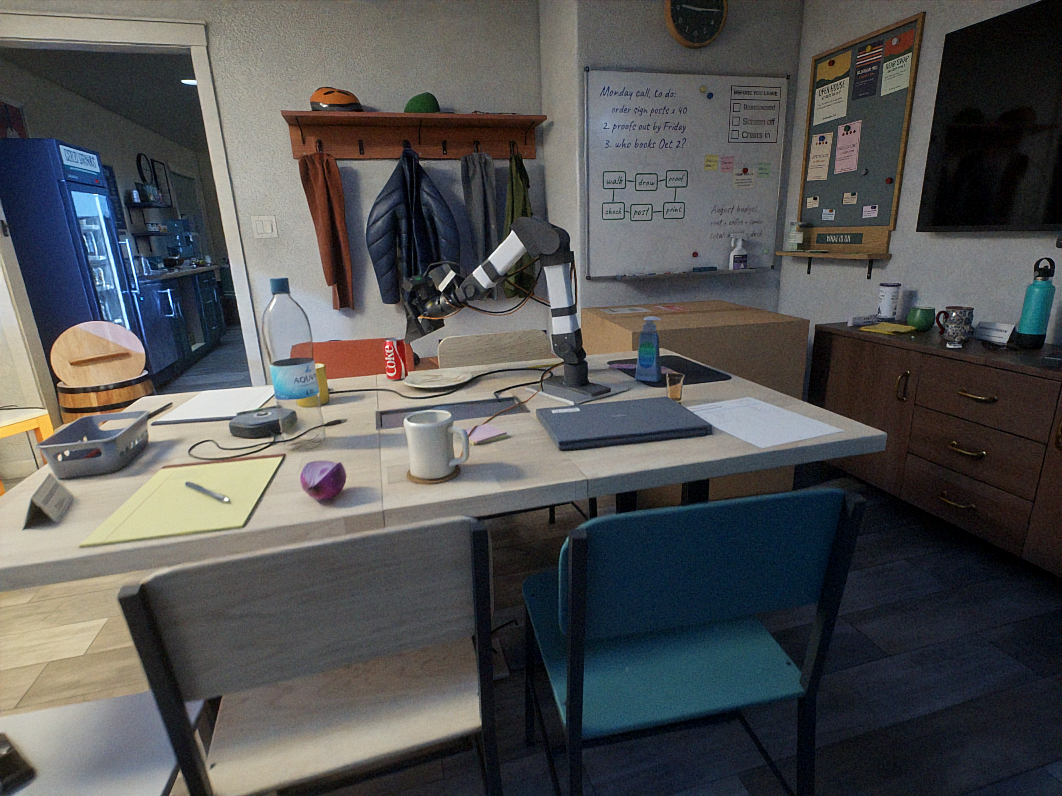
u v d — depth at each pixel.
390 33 2.936
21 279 2.877
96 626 1.807
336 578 0.699
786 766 1.263
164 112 5.853
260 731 0.852
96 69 4.356
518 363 1.859
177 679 0.684
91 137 5.207
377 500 0.927
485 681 0.815
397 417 1.351
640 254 3.001
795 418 1.242
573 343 1.454
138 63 4.246
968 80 2.080
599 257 2.944
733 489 2.489
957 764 1.254
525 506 0.963
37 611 1.893
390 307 3.298
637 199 2.917
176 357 4.884
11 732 0.866
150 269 5.843
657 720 0.850
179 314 5.265
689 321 2.398
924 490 2.067
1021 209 1.958
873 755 1.282
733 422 1.231
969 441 1.886
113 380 3.051
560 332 1.457
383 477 1.015
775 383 2.383
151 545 0.815
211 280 6.386
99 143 5.353
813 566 0.811
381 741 0.828
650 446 1.115
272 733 0.848
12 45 2.614
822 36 2.807
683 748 1.315
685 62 2.812
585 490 0.987
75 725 0.874
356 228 3.138
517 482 0.976
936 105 2.204
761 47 2.896
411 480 0.990
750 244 3.161
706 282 3.165
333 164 2.919
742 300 3.258
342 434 1.244
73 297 3.553
